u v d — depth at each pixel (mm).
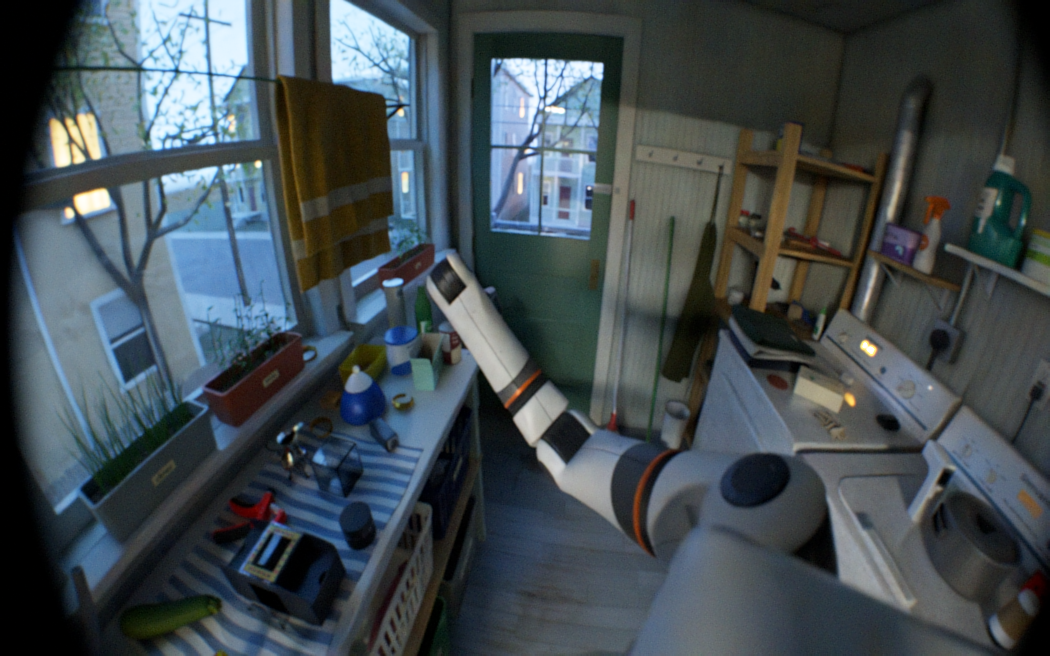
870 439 831
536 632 1214
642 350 2115
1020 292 570
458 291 530
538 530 1626
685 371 2075
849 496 656
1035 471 431
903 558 499
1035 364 513
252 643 377
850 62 1308
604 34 1518
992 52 574
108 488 334
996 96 592
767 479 187
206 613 370
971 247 663
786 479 177
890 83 1066
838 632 79
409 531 914
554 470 457
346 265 674
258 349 694
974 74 660
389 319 1084
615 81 1600
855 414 937
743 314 1286
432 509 938
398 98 769
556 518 1693
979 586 365
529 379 500
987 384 673
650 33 1489
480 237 1981
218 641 359
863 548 544
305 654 390
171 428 477
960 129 754
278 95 429
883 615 80
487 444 2111
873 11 1017
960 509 452
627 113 1632
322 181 530
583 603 1326
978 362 712
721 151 1648
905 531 551
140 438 416
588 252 1943
